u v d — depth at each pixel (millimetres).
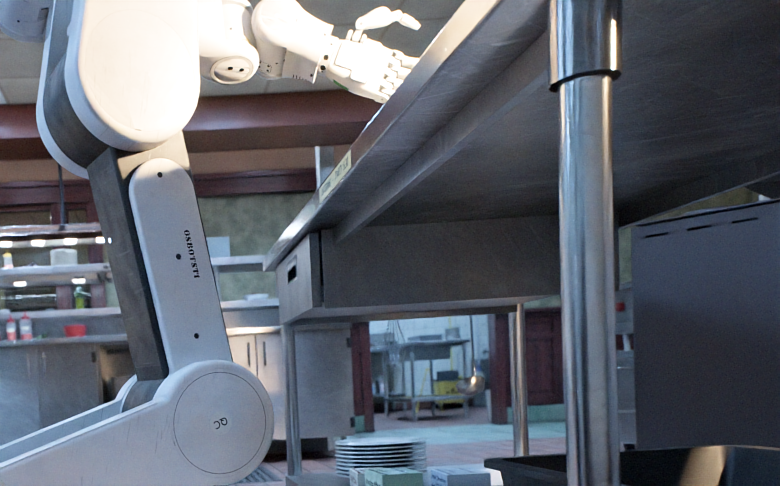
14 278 6448
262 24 1276
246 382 1080
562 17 724
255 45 1310
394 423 9764
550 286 1851
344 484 2190
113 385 5880
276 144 6849
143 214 1059
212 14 1276
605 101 722
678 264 2497
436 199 1593
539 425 8111
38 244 6729
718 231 2426
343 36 5417
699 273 2463
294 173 8283
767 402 2375
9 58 5458
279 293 2315
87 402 5770
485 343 13070
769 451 1285
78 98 1008
